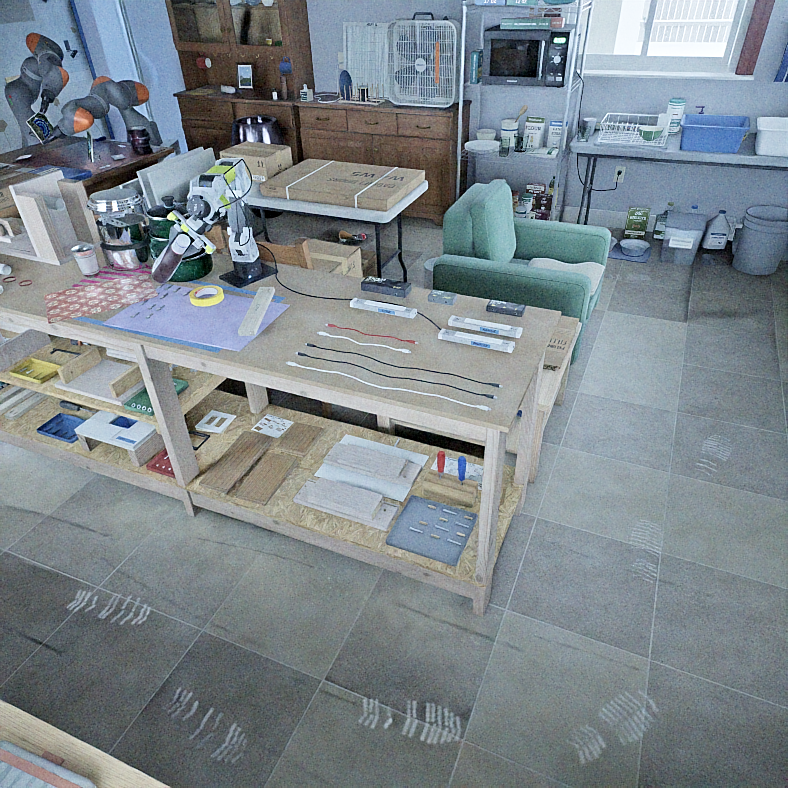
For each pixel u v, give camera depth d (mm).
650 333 3550
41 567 2302
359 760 1731
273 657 1984
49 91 4016
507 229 3192
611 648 1982
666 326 3609
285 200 3330
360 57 4898
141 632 2071
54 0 5564
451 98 4594
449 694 1873
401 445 2547
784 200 4334
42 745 951
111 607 2153
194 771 1722
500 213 3036
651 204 4677
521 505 2428
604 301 3879
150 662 1984
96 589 2216
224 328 1966
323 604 2137
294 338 1914
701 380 3162
